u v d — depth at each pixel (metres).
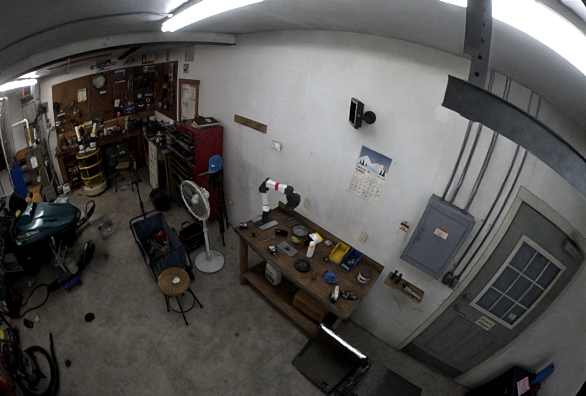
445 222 1.230
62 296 1.543
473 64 0.225
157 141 3.470
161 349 1.612
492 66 0.742
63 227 1.744
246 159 2.686
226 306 2.264
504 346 0.984
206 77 2.795
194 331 1.905
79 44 0.943
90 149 3.125
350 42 1.394
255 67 2.119
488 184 1.048
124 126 4.162
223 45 2.247
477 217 1.152
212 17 1.256
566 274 0.556
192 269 2.410
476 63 0.221
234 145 2.774
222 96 2.655
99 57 2.512
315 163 2.008
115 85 3.707
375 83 1.400
